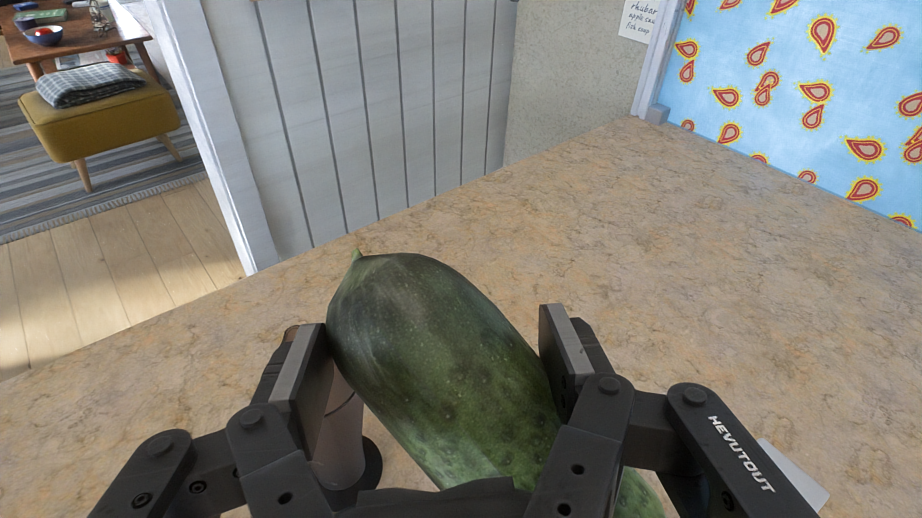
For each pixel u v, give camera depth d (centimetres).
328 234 120.6
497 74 128.8
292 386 12.3
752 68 70.5
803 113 67.7
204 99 84.3
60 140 182.2
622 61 101.7
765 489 8.9
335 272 53.5
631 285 53.5
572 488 8.5
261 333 46.8
